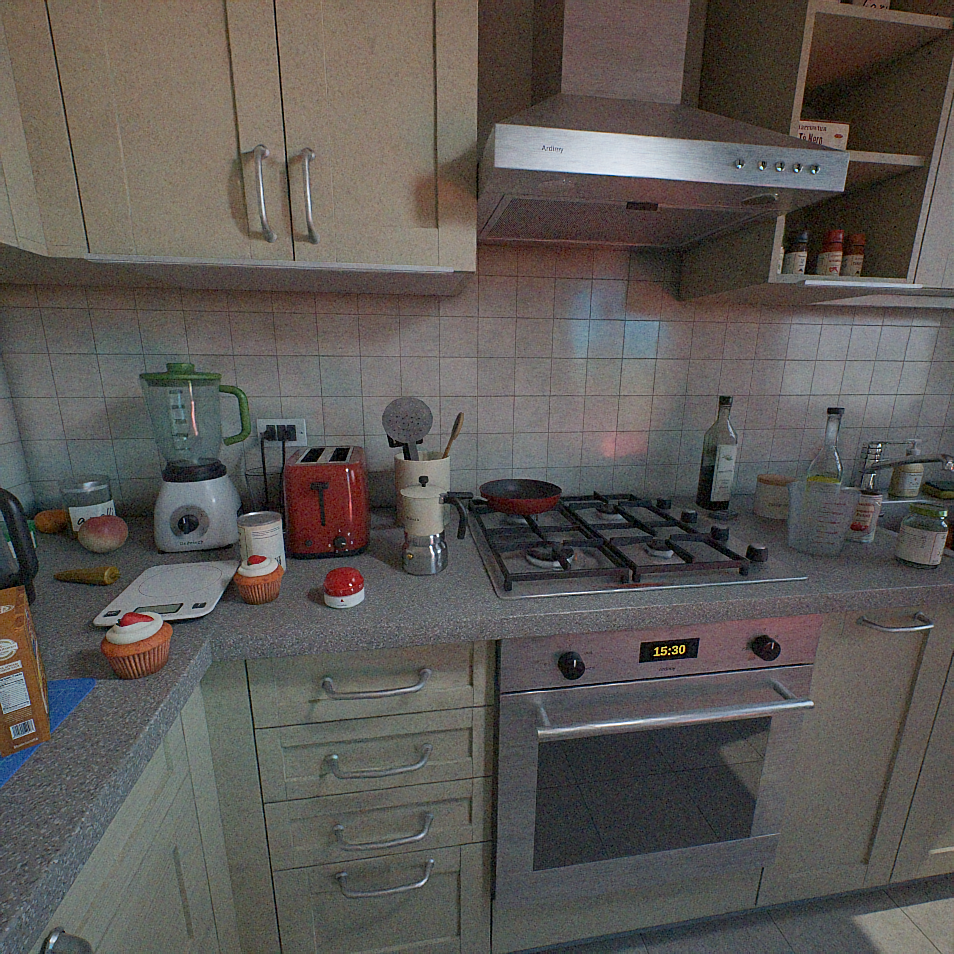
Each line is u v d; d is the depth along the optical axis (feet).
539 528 3.317
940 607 3.073
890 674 3.184
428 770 2.777
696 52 3.815
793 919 3.786
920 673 3.187
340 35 2.552
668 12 3.011
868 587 2.823
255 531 2.768
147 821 1.917
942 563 3.174
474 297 3.980
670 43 3.055
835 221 3.883
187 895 2.232
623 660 2.695
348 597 2.520
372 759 2.731
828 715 3.188
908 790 3.448
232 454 3.989
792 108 2.968
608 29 2.983
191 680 2.062
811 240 4.113
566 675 2.574
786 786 3.131
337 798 2.729
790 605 2.730
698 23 3.767
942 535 3.008
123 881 1.747
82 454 3.816
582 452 4.454
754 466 4.765
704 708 2.868
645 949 3.585
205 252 2.675
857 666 3.122
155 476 3.939
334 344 3.904
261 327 3.792
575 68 3.007
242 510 3.571
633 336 4.263
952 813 3.626
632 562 2.859
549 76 3.237
